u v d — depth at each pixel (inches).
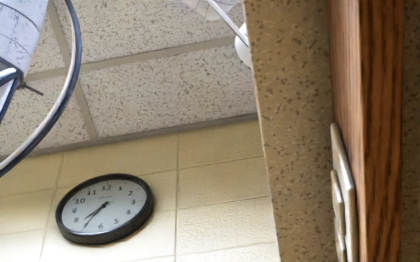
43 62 88.23
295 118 18.89
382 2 11.72
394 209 14.67
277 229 21.53
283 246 21.99
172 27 84.79
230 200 81.65
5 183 94.20
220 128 93.08
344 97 15.53
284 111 18.75
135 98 91.48
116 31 85.31
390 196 14.44
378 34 12.10
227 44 85.93
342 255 17.98
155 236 79.74
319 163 19.85
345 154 16.61
